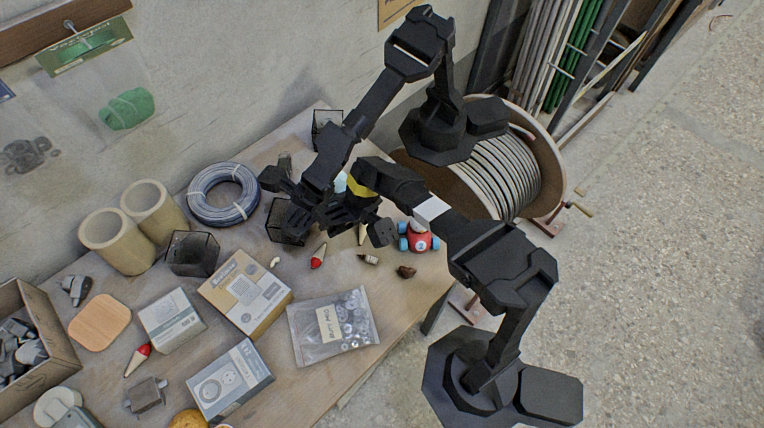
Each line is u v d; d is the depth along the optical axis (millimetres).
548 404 801
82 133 814
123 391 841
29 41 643
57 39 668
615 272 1840
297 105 1217
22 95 700
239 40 934
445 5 1435
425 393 846
